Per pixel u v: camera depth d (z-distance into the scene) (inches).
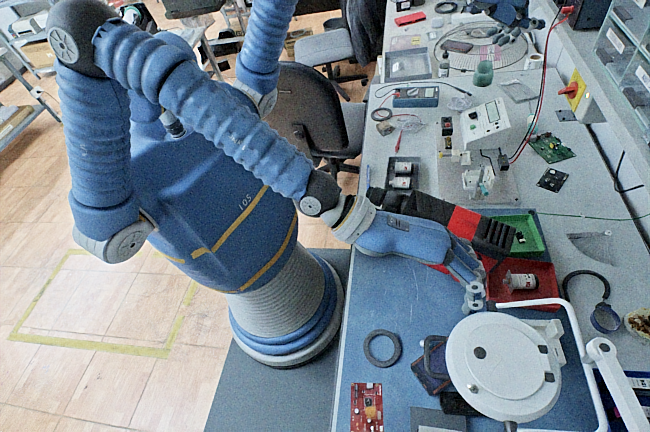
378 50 120.90
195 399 62.50
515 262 33.40
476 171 40.68
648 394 24.65
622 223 34.46
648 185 18.77
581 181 38.54
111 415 63.65
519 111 47.74
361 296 34.87
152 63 18.20
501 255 26.38
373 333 32.06
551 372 19.34
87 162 23.71
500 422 26.24
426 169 44.26
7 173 126.86
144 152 30.69
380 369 30.23
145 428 61.05
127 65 18.45
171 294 78.09
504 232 26.89
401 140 48.72
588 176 38.78
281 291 51.04
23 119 133.27
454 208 28.34
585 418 25.37
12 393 70.32
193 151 33.54
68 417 64.96
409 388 28.87
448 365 20.94
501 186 39.76
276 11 31.01
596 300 30.42
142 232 31.46
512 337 20.63
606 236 33.68
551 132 44.09
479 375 19.73
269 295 50.61
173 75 18.52
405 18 75.52
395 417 27.77
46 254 94.75
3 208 113.01
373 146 49.08
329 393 58.66
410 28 73.71
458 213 28.04
